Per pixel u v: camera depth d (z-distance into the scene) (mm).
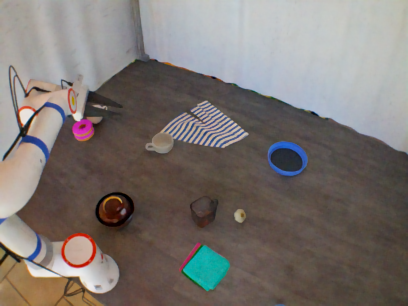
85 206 1124
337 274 922
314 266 952
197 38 1590
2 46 987
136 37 1761
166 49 1781
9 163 476
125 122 1461
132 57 1857
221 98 1589
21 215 1074
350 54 1196
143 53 1855
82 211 1108
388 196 1140
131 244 1020
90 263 757
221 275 925
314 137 1391
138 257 986
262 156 1308
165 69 1791
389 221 1053
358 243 1000
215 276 920
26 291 1612
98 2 1388
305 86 1436
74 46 1395
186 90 1639
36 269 712
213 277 917
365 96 1280
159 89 1647
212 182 1213
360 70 1212
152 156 1308
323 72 1339
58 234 1030
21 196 476
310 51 1290
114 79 1728
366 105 1300
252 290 905
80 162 1282
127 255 990
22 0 973
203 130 1392
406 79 1090
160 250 1008
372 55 1132
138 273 945
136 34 1746
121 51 1731
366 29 1060
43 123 633
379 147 1346
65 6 1218
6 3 900
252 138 1384
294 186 1195
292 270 948
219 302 878
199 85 1671
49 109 694
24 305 1533
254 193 1175
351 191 1169
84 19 1358
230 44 1512
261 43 1406
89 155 1311
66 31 1302
